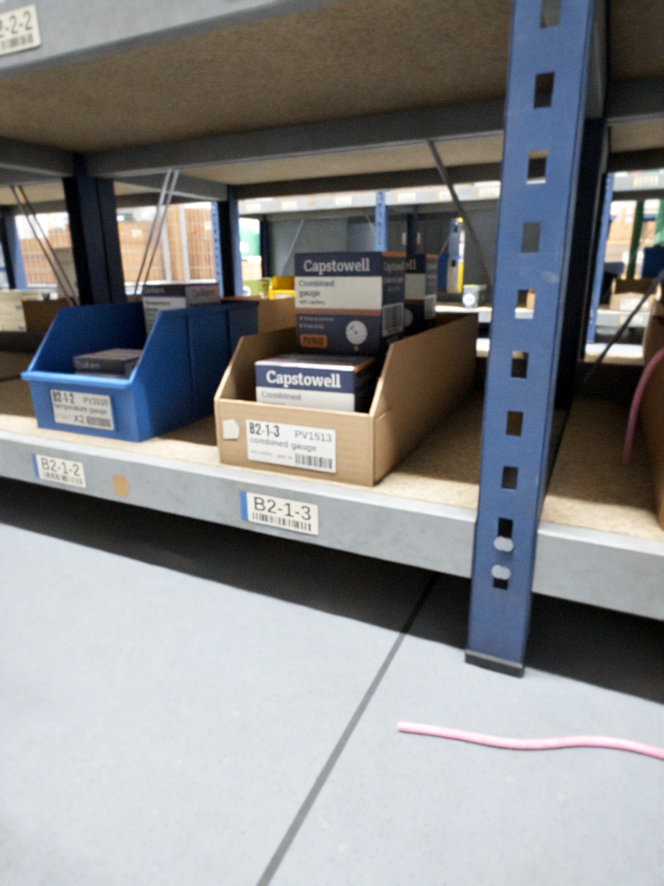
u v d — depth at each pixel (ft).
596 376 2.425
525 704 1.267
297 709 1.261
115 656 1.441
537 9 0.976
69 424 1.999
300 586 1.747
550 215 1.053
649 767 1.105
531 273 1.095
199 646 1.475
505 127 1.046
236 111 2.392
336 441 1.485
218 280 9.038
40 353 2.043
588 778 1.083
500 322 1.145
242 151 2.803
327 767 1.113
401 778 1.088
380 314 1.637
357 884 0.902
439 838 0.973
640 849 0.951
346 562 1.885
